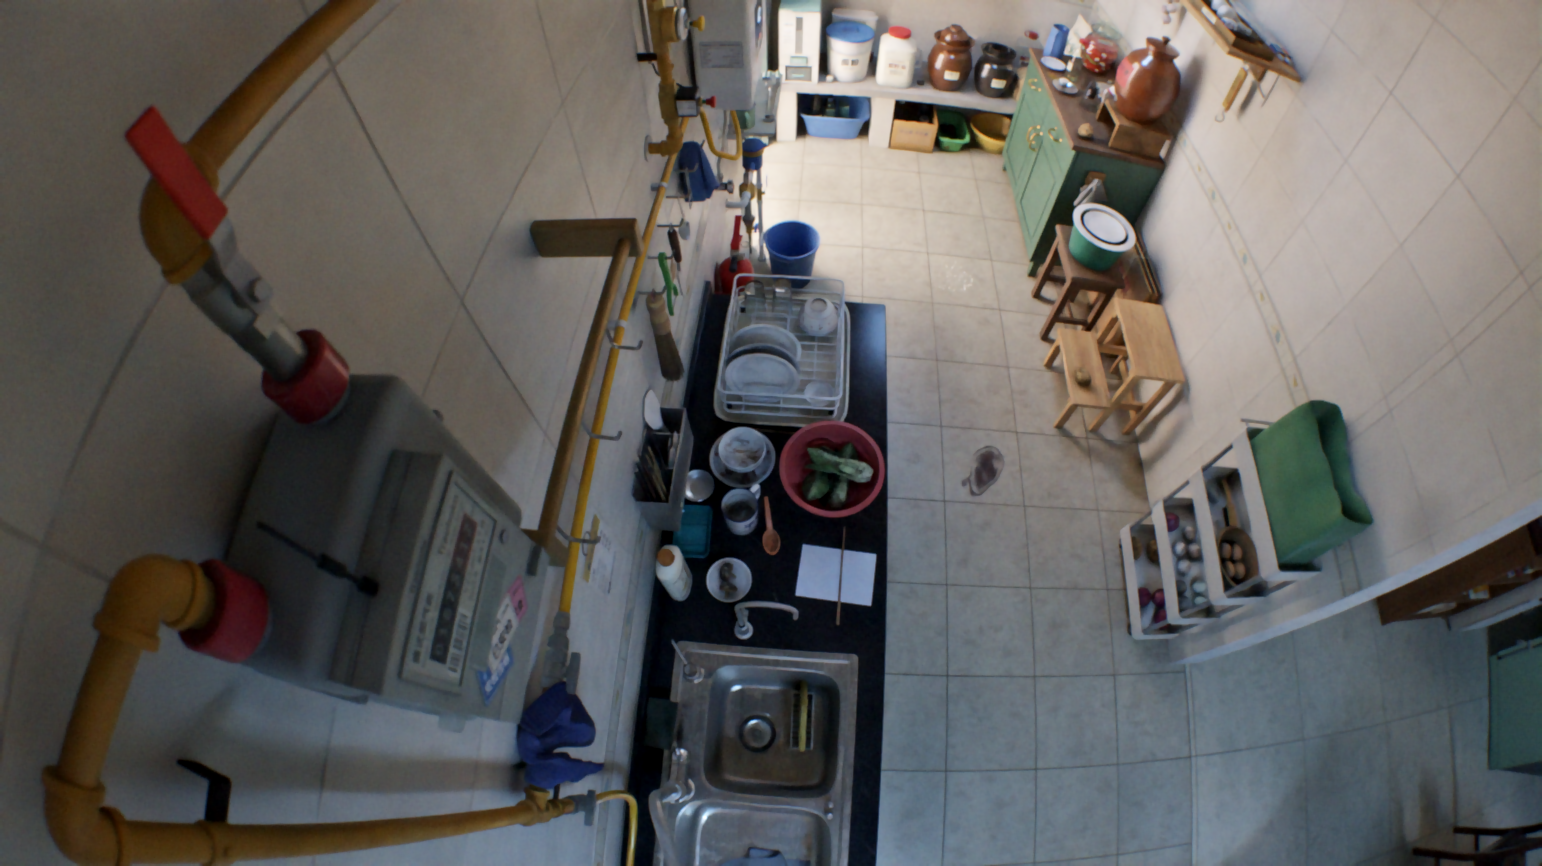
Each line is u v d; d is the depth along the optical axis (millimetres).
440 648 289
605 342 944
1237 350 1748
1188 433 2053
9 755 105
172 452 222
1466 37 617
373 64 326
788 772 1417
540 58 577
